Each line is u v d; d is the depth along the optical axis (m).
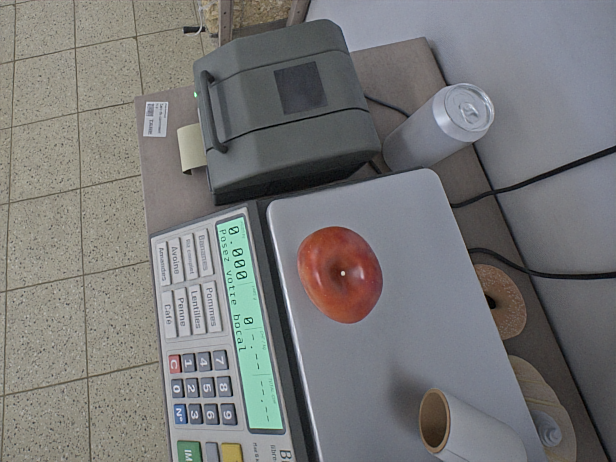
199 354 0.397
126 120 1.443
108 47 1.563
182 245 0.444
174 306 0.433
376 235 0.376
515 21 0.453
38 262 1.277
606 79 0.364
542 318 0.457
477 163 0.527
